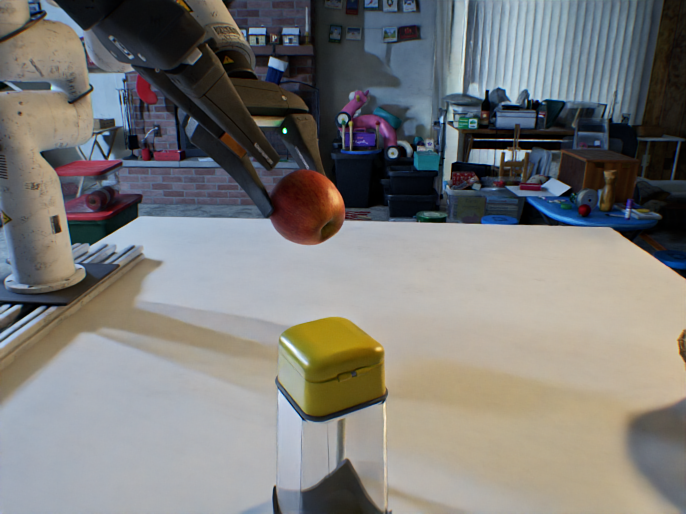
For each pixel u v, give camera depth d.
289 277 1.028
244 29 4.473
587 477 0.519
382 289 0.974
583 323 0.843
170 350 0.756
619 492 0.500
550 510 0.480
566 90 4.921
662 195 3.990
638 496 0.495
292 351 0.352
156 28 0.314
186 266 1.084
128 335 0.798
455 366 0.719
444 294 0.953
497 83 4.926
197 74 0.338
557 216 2.557
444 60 4.927
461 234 1.308
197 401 0.639
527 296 0.946
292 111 0.559
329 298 0.934
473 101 4.509
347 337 0.358
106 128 4.892
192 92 0.347
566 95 4.927
